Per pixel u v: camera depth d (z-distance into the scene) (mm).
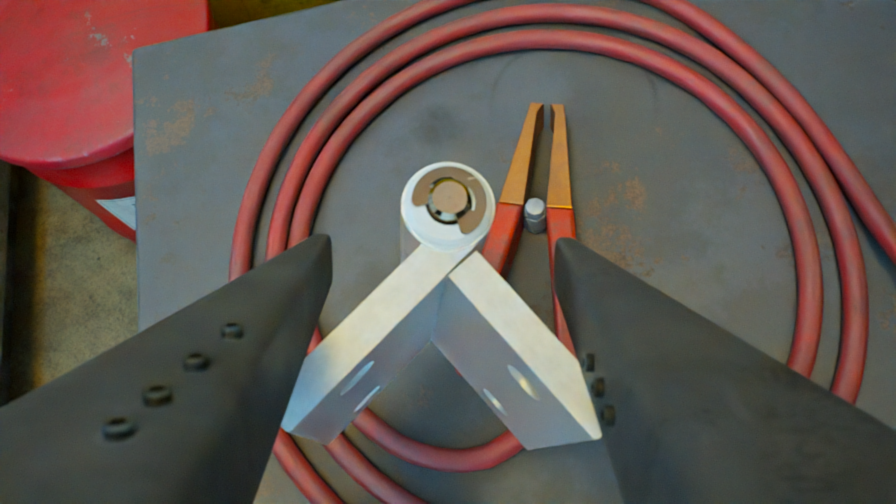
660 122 297
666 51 309
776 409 90
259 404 104
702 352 106
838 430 85
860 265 259
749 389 95
